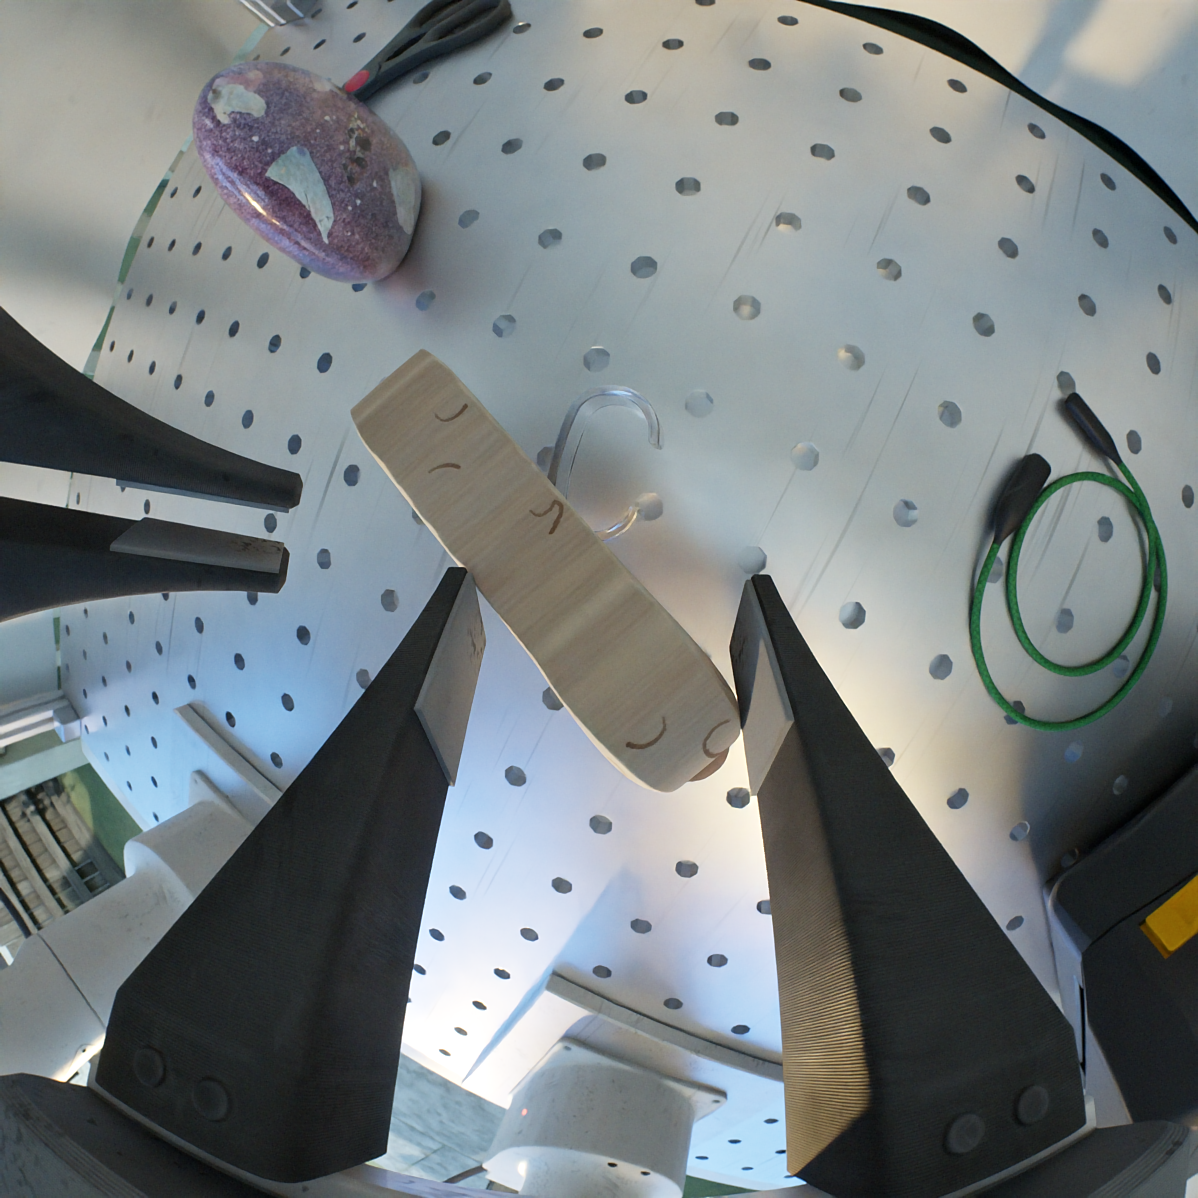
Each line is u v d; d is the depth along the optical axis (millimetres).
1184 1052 54
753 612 85
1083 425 164
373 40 212
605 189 204
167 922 216
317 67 224
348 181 166
